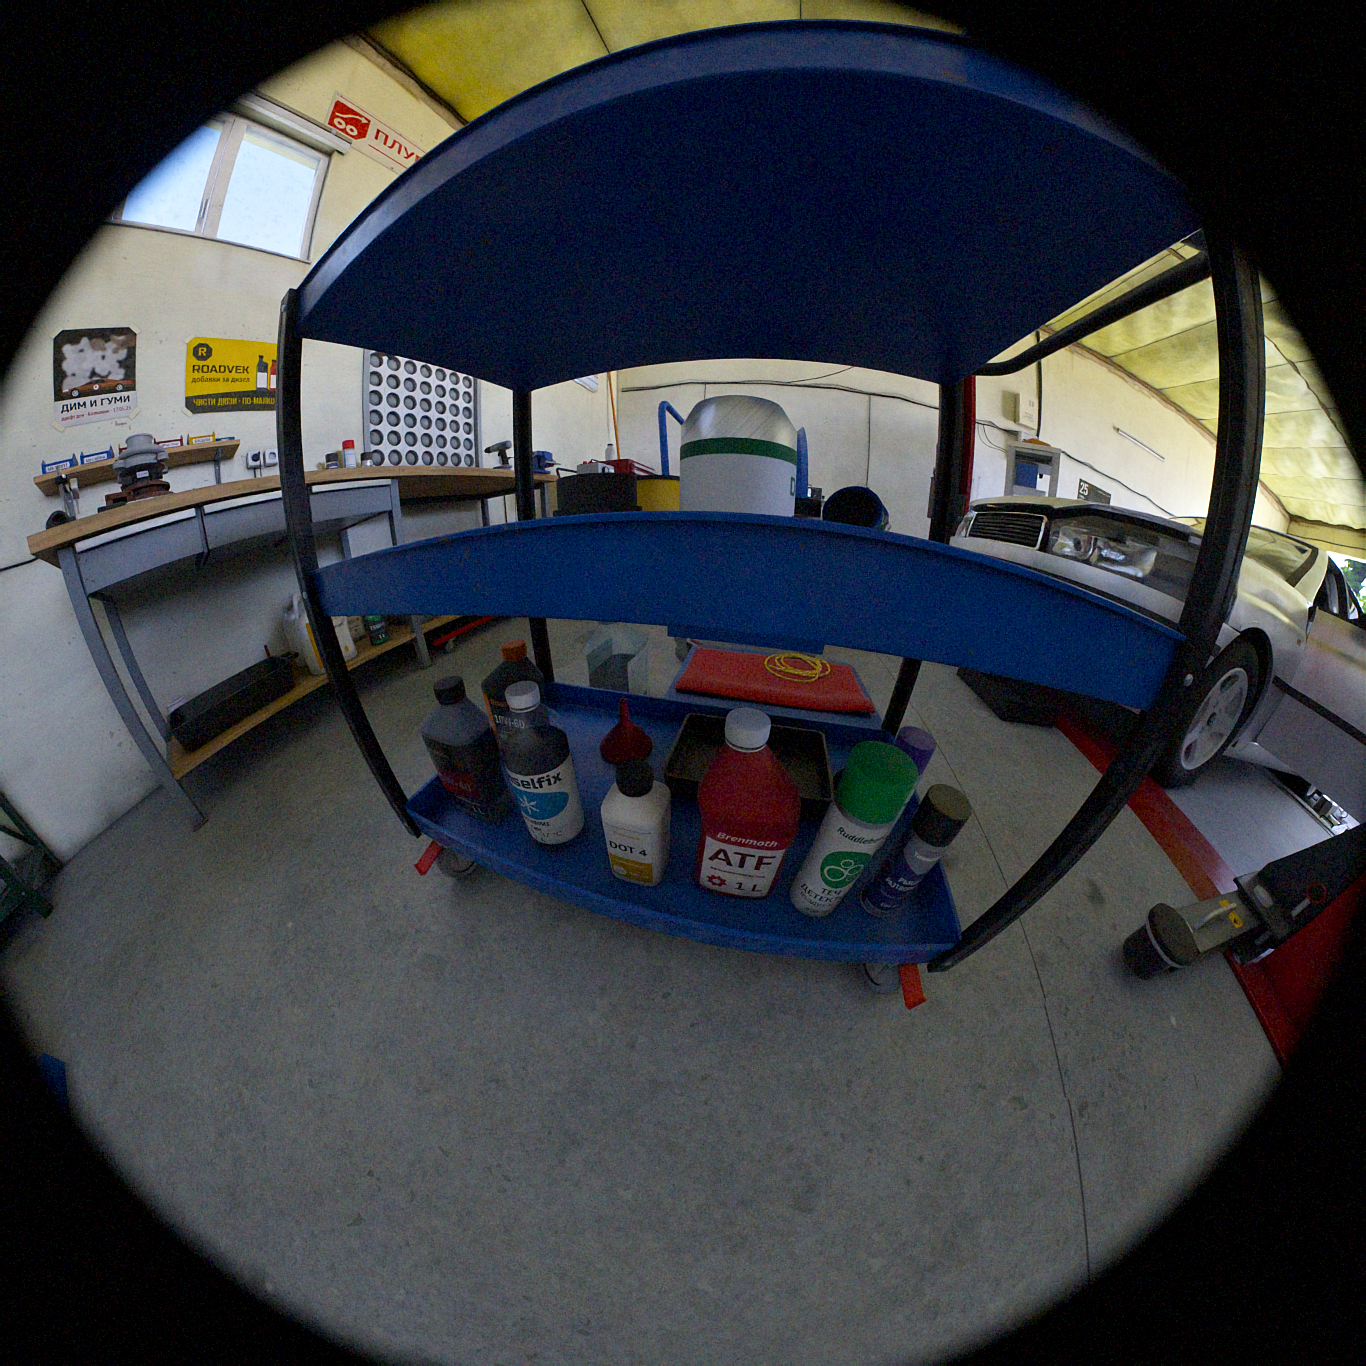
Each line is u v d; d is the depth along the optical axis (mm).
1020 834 482
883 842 404
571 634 1609
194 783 487
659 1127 190
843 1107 184
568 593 168
